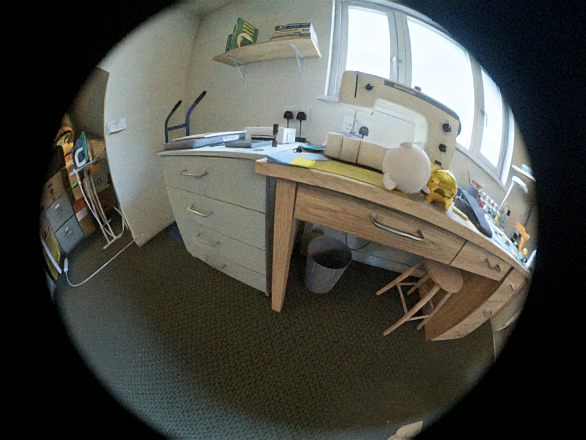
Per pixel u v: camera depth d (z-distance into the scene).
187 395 0.246
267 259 0.612
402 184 0.204
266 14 0.299
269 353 0.533
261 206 0.456
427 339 0.478
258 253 0.580
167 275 0.773
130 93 0.360
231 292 0.786
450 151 0.237
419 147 0.171
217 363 0.442
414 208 0.215
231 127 0.887
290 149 0.476
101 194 1.004
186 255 0.946
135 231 0.837
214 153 0.399
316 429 0.191
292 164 0.264
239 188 0.450
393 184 0.214
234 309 0.702
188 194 0.567
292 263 1.023
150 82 0.450
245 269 0.686
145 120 0.615
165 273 0.780
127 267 0.701
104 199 1.077
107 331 0.264
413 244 0.290
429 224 0.250
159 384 0.224
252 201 0.458
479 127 0.272
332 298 0.815
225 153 0.387
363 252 1.027
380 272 0.990
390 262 0.970
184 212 0.653
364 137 0.665
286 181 0.334
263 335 0.608
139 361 0.266
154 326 0.478
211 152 0.401
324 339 0.607
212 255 0.750
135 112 0.497
